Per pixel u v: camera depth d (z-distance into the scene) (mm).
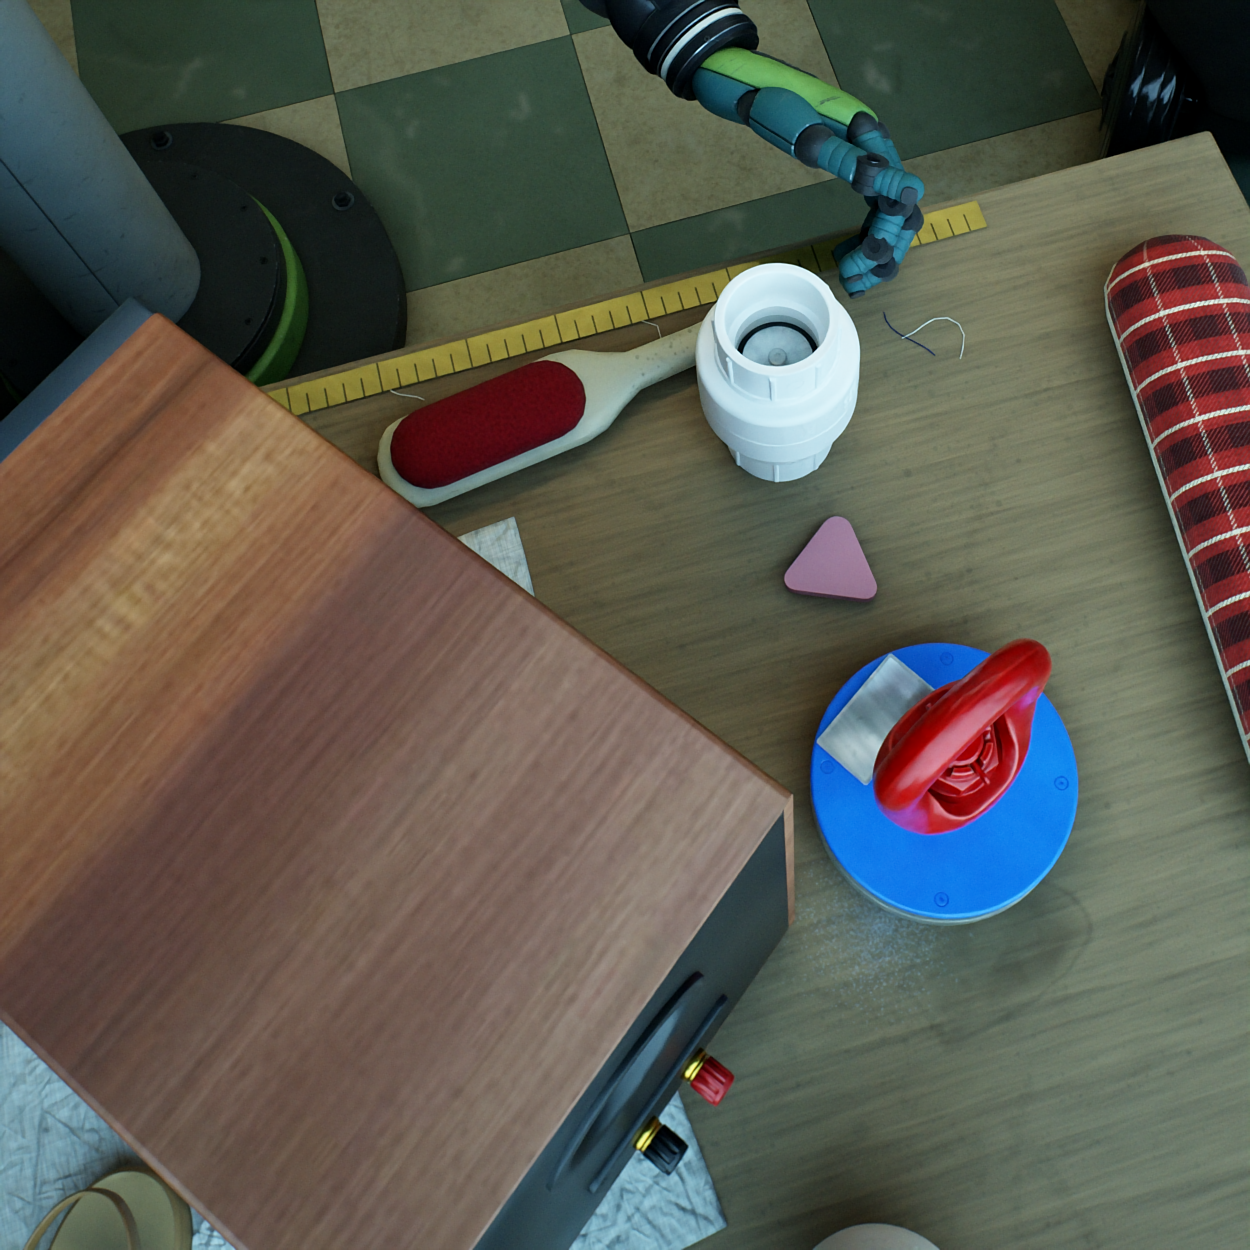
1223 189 957
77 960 464
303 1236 432
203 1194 437
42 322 1771
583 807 483
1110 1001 753
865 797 767
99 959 464
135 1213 701
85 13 2141
